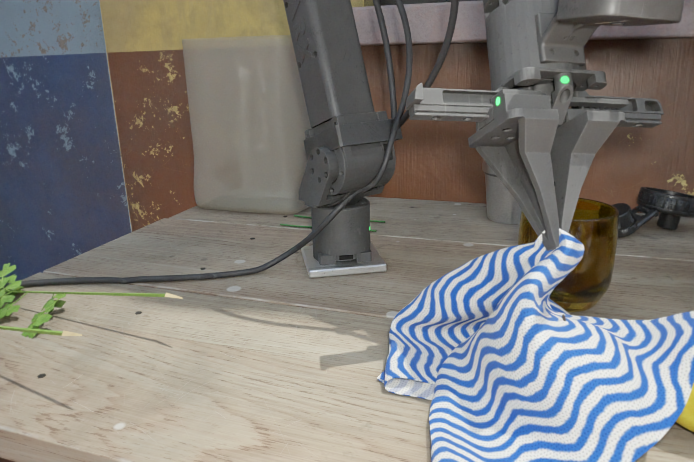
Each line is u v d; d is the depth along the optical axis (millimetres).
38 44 1073
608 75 768
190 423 342
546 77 326
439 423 326
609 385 289
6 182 1212
